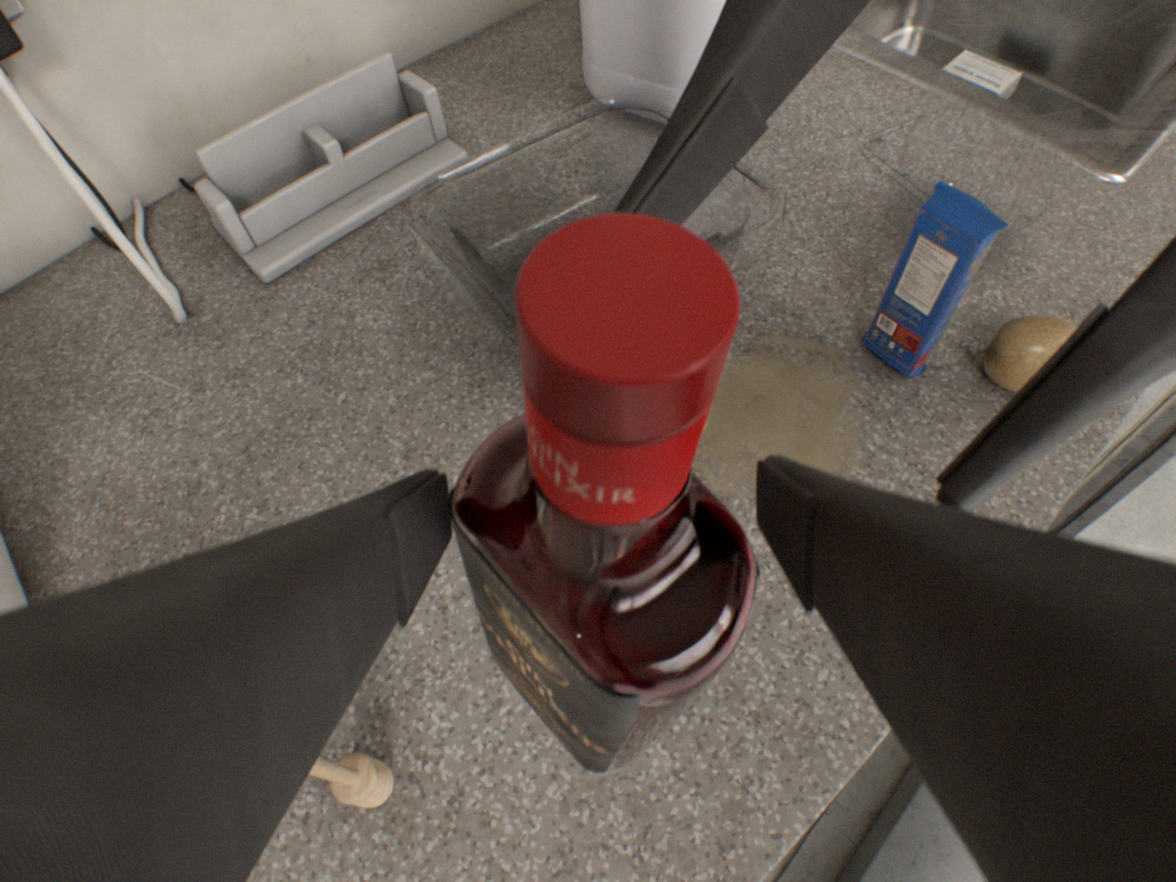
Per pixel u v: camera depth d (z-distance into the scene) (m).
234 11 0.480
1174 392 0.594
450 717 0.311
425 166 0.505
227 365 0.429
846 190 0.485
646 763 0.296
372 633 0.073
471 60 0.604
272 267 0.459
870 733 0.297
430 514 0.096
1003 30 0.836
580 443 0.066
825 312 0.425
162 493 0.382
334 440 0.394
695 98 0.105
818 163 0.502
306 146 0.480
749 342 0.416
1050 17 0.784
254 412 0.408
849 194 0.482
